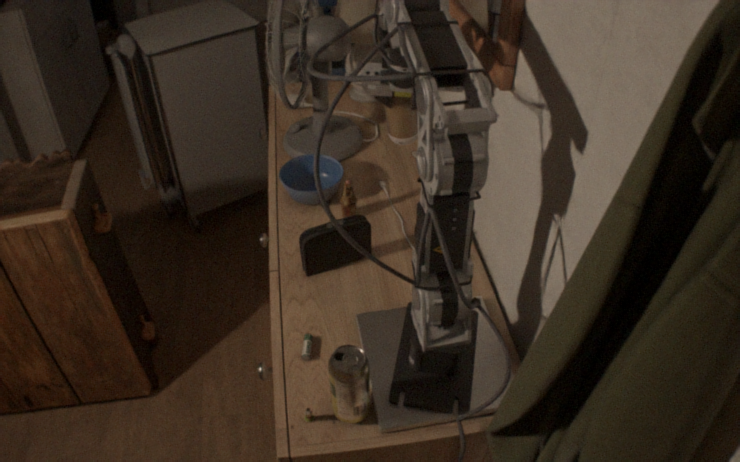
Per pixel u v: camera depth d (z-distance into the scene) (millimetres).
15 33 2205
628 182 359
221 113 2163
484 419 844
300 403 865
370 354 923
